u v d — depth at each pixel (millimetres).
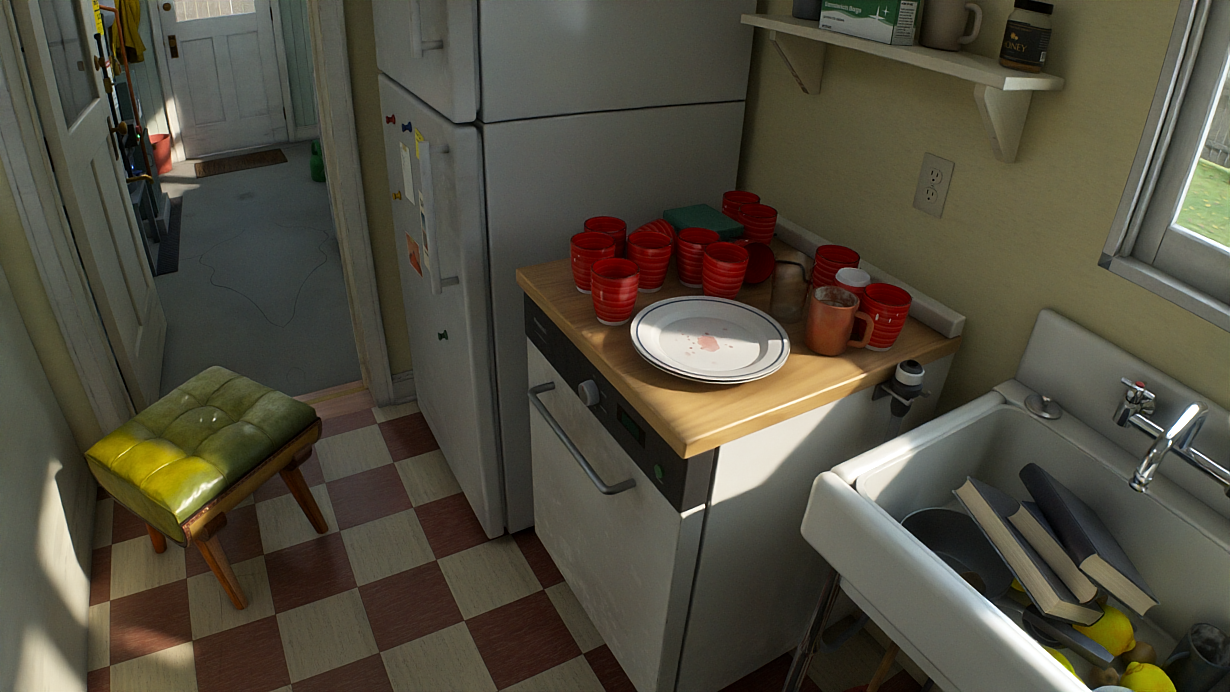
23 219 1555
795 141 1570
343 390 2533
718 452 1016
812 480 1206
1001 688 721
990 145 1142
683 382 1074
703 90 1545
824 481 943
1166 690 757
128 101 3321
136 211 3074
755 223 1428
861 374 1116
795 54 1379
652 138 1541
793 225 1554
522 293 1568
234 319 2945
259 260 3463
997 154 1091
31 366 1660
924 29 1100
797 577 1382
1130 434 1001
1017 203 1125
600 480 1162
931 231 1304
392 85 1681
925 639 819
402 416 2431
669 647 1253
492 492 1827
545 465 1578
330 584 1789
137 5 4218
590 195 1533
